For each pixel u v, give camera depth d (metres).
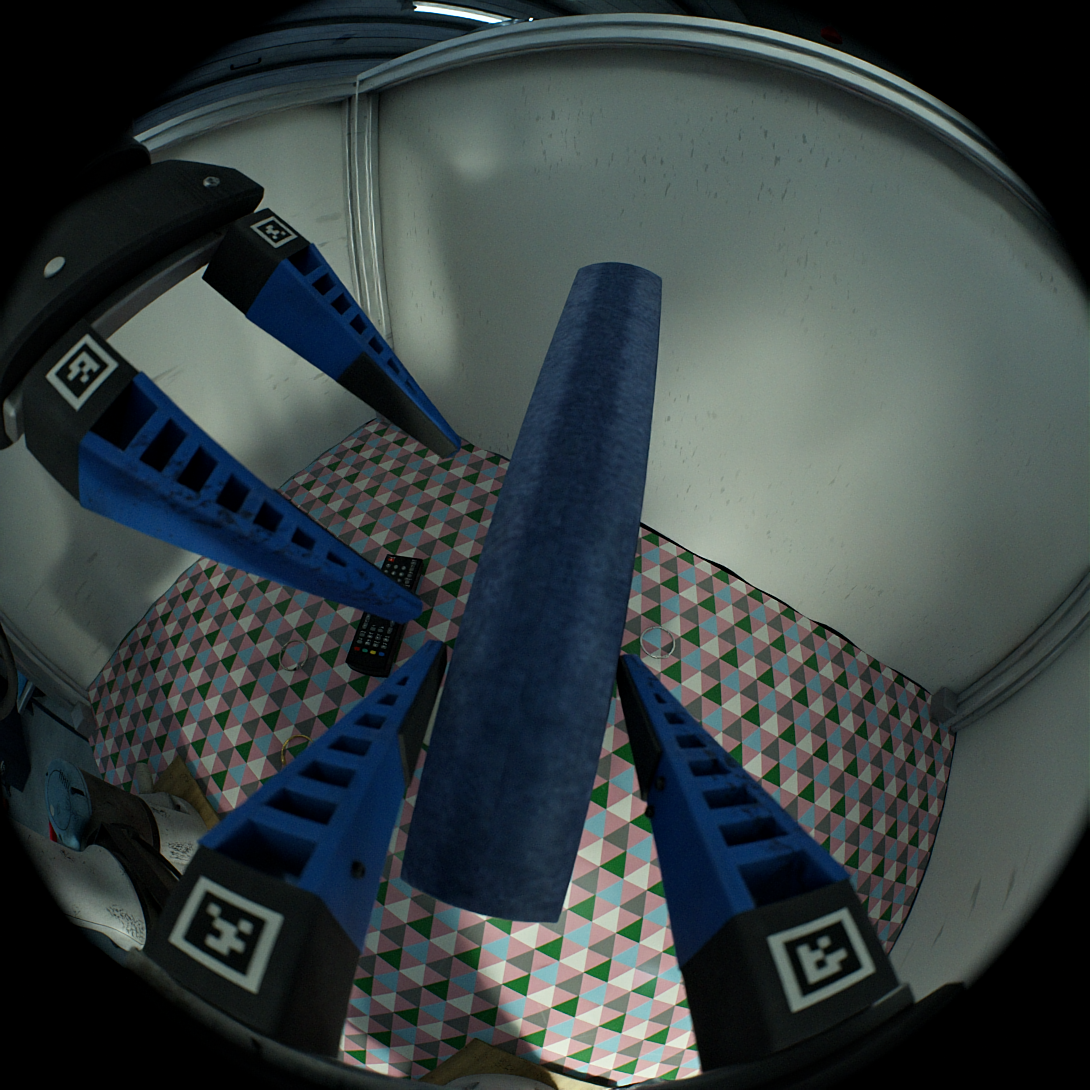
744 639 0.512
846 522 0.418
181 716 0.382
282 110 0.224
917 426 0.296
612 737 0.433
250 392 0.505
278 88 0.173
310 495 0.631
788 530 0.476
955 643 0.384
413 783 0.387
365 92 0.271
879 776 0.383
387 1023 0.197
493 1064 0.171
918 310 0.227
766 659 0.495
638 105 0.228
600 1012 0.231
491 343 0.554
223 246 0.067
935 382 0.256
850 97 0.108
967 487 0.287
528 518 0.111
